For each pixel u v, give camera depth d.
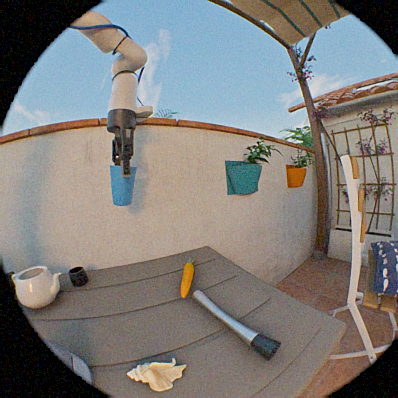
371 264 0.321
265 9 0.488
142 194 0.481
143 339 0.152
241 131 0.686
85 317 0.159
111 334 0.144
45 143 0.267
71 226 0.340
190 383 0.087
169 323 0.197
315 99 2.732
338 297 0.618
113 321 0.175
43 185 0.277
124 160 0.267
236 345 0.150
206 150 0.610
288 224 0.959
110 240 0.418
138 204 0.474
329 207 1.226
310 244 1.212
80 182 0.359
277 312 0.206
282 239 0.927
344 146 1.057
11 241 0.178
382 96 0.523
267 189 0.821
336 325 0.135
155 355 0.126
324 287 0.757
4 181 0.164
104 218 0.408
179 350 0.143
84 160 0.362
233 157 0.686
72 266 0.330
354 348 0.255
